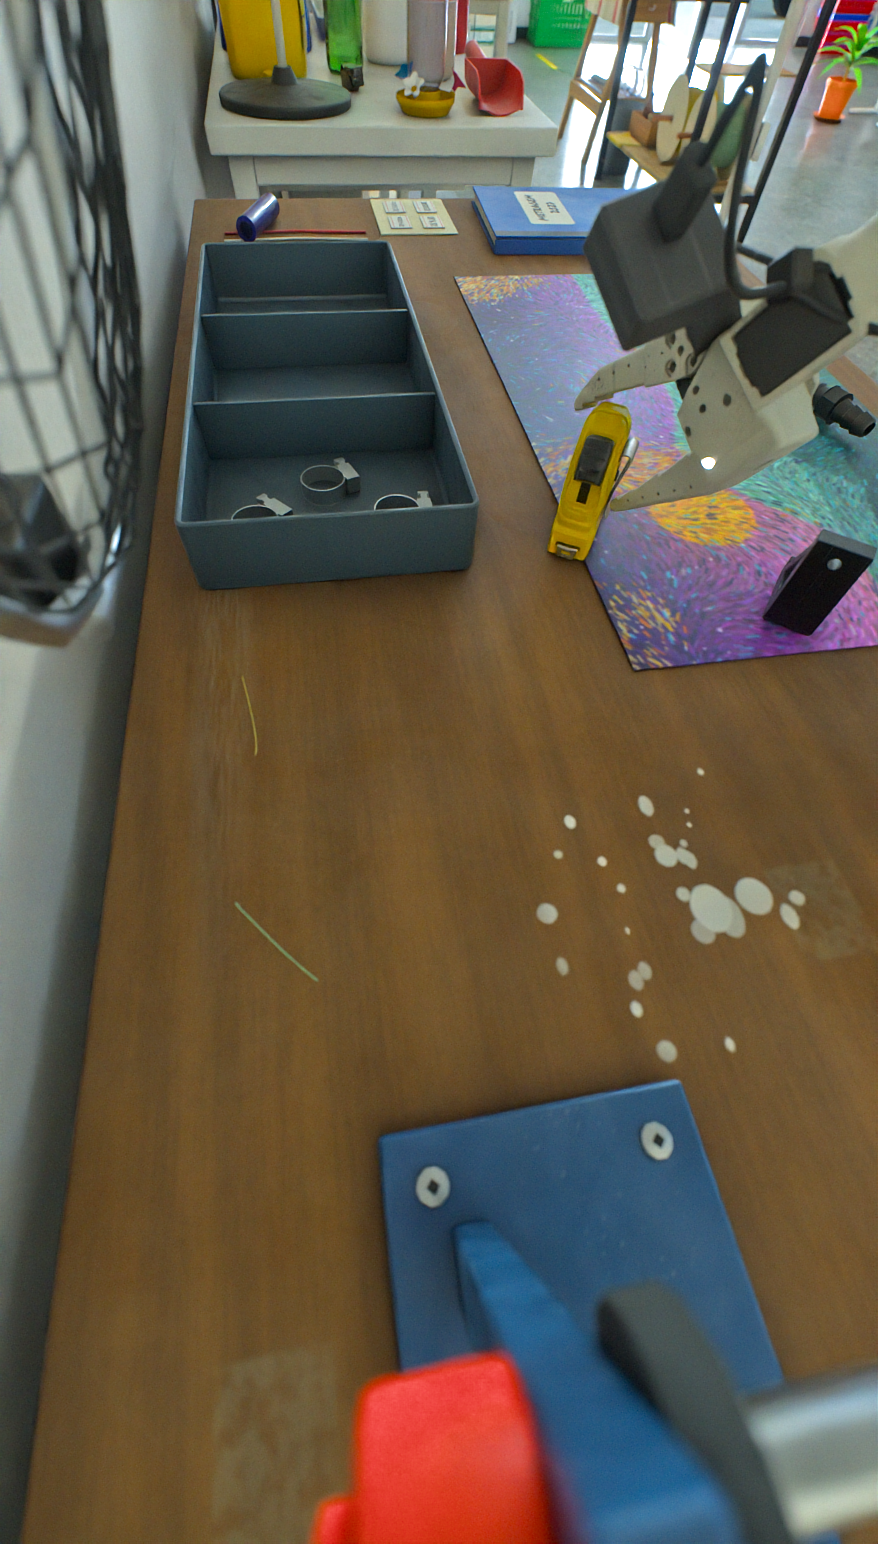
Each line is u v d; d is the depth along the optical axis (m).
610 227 0.170
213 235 0.564
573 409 0.414
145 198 0.492
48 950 0.214
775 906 0.225
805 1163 0.181
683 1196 0.169
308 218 0.598
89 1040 0.192
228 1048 0.192
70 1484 0.141
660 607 0.309
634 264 0.171
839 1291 0.165
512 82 0.860
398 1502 0.052
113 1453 0.144
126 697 0.317
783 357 0.202
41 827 0.219
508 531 0.341
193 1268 0.163
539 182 3.467
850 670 0.292
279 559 0.294
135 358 0.124
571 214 0.593
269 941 0.211
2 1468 0.161
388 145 0.812
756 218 3.272
